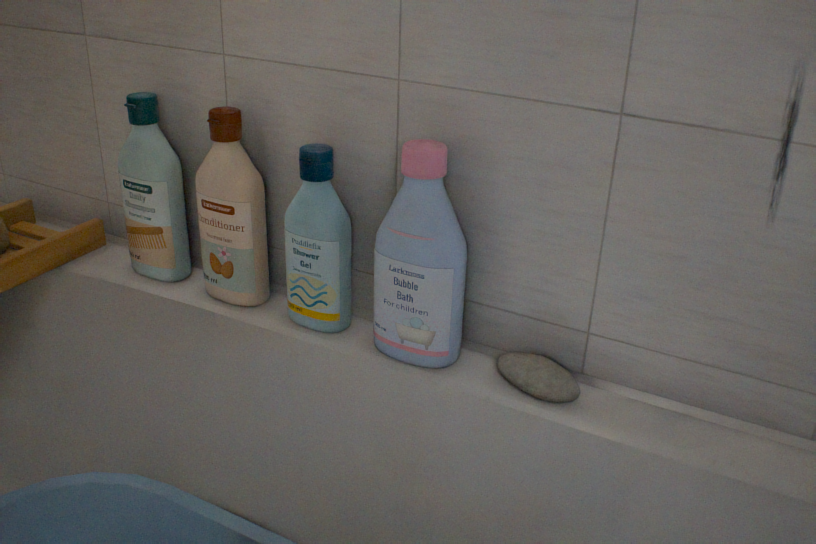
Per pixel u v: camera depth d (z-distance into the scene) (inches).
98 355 36.47
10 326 37.36
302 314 30.83
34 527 33.94
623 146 24.49
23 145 38.81
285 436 32.97
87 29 33.62
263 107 30.65
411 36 26.50
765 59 21.59
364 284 31.64
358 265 31.41
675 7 22.20
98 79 34.46
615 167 24.87
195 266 35.75
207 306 32.78
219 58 30.77
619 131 24.36
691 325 25.66
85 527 34.88
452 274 27.01
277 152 31.18
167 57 32.04
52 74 35.79
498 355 29.67
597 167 25.15
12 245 36.52
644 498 25.77
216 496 36.36
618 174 24.91
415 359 28.68
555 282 27.48
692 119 23.17
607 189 25.28
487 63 25.58
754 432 25.82
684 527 25.41
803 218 22.71
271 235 33.04
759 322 24.53
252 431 33.82
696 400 26.60
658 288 25.73
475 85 26.08
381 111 28.18
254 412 33.34
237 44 30.09
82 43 34.09
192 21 30.70
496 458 28.12
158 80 32.76
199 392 34.53
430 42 26.25
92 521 34.93
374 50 27.37
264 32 29.28
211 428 35.01
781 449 25.10
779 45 21.28
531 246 27.39
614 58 23.58
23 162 39.34
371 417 30.31
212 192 30.60
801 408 24.91
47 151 38.07
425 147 26.08
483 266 28.64
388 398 29.59
